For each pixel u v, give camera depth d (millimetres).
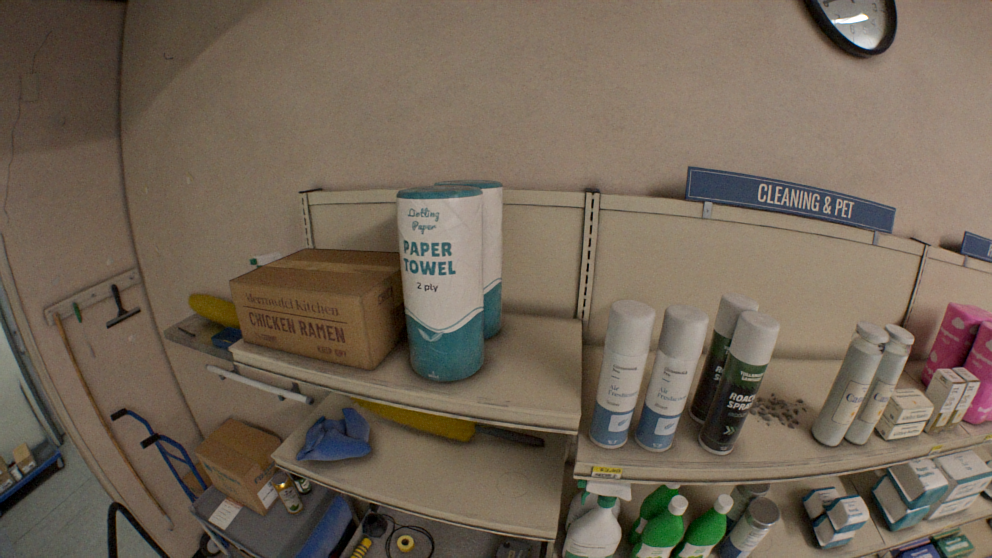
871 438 374
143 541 1305
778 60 504
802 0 426
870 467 353
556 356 602
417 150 756
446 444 792
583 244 684
